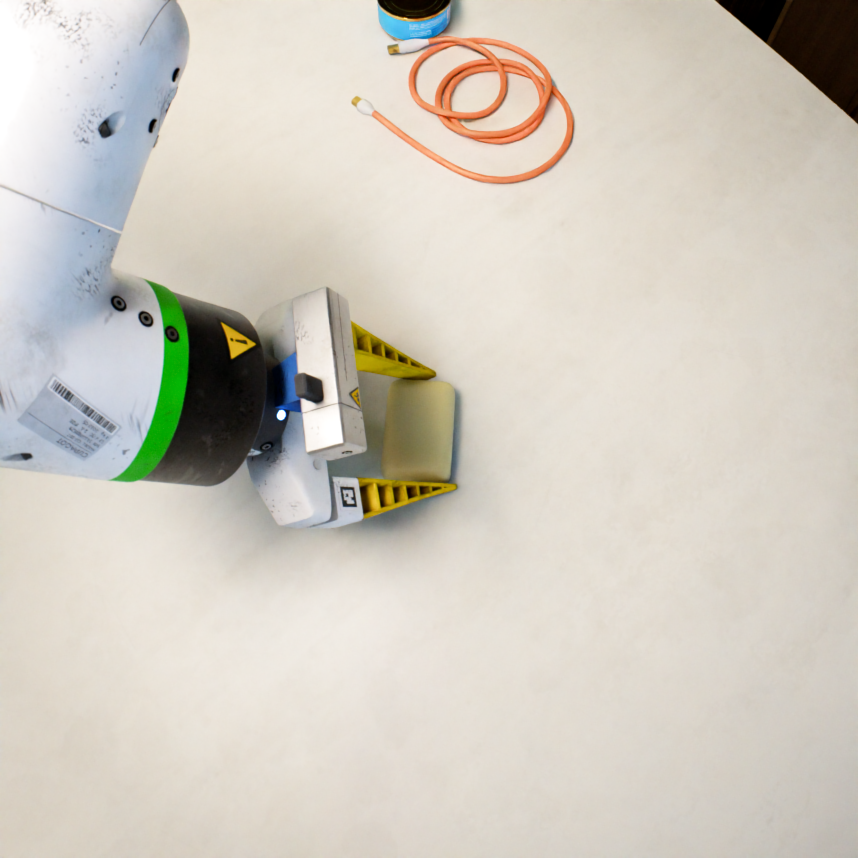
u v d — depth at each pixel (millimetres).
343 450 347
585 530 526
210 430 311
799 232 714
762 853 407
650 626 493
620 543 525
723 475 567
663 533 534
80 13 237
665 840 407
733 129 776
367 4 793
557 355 602
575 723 447
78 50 236
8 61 220
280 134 677
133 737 380
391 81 736
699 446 577
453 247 641
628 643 484
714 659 485
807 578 528
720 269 675
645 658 480
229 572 461
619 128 750
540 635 478
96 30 242
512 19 815
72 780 355
